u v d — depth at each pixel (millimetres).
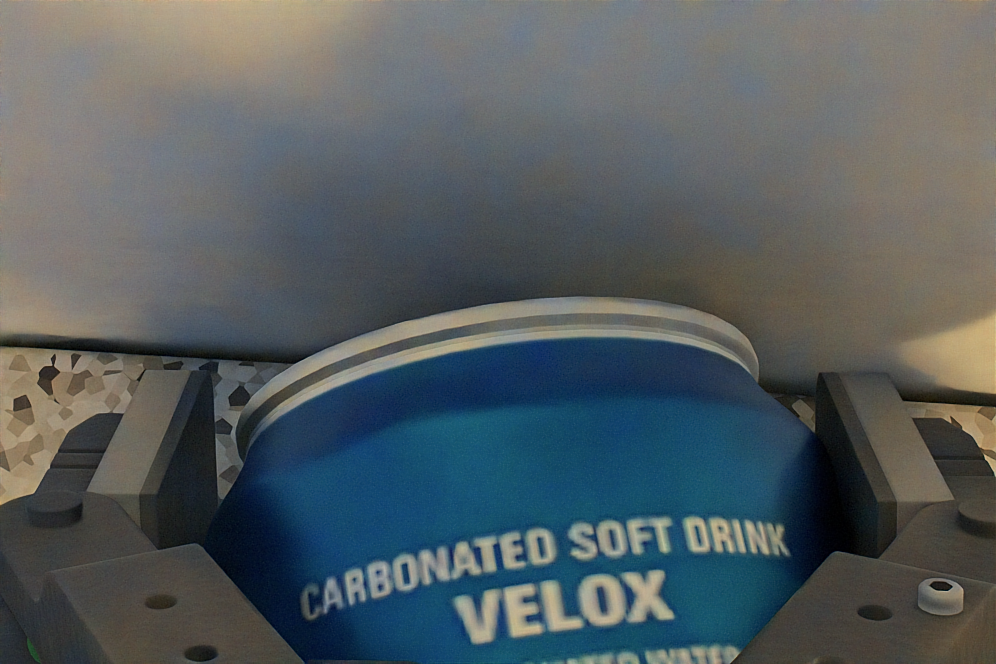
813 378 260
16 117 214
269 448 204
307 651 187
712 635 179
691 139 210
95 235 237
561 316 198
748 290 239
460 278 241
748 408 195
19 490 250
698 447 189
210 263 242
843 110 203
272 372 258
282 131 214
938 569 168
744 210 222
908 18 188
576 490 184
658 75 199
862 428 201
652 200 222
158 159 221
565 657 176
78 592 158
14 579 174
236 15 195
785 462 195
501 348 196
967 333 246
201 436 219
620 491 184
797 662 144
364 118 210
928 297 238
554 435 187
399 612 182
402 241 234
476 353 197
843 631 148
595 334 198
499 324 198
